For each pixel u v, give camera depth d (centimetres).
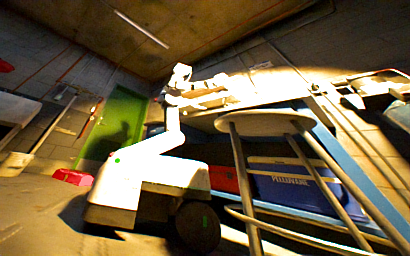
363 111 97.8
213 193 94.1
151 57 305.5
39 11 244.2
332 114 107.6
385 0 126.8
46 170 166.6
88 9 227.8
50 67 235.7
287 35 177.8
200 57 285.0
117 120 277.8
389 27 114.1
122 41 277.2
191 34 241.2
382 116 91.0
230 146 146.7
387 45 108.8
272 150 120.3
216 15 207.1
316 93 120.6
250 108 96.5
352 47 123.5
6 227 46.8
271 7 178.1
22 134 170.5
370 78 89.0
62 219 59.3
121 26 247.2
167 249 49.3
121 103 305.9
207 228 54.8
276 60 168.0
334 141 61.3
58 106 211.4
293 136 95.0
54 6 231.7
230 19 209.3
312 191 70.2
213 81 116.0
